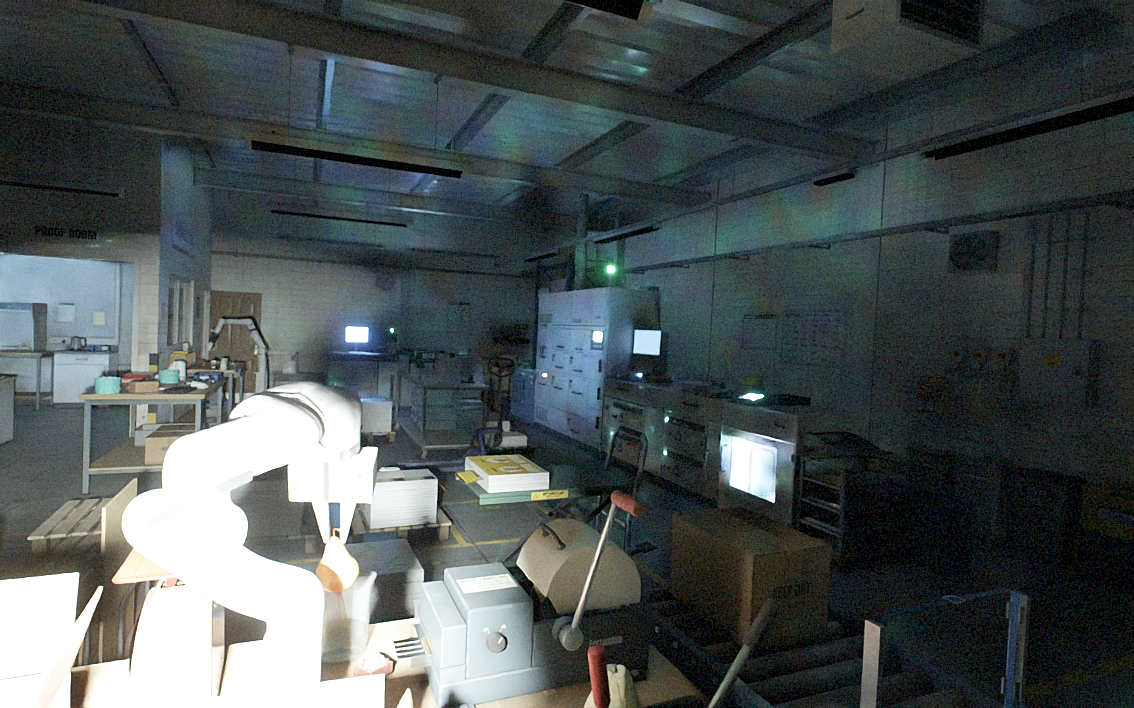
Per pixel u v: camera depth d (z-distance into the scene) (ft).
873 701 3.129
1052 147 15.687
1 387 21.943
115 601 8.208
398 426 28.336
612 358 24.085
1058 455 15.356
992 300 16.944
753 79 17.147
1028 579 13.464
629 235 24.426
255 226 35.214
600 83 16.495
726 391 18.015
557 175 25.673
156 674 3.105
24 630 2.490
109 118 19.542
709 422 17.845
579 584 3.806
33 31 16.104
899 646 4.473
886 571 13.570
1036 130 10.867
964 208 17.741
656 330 24.825
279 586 2.855
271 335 35.787
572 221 35.648
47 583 2.549
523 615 3.612
